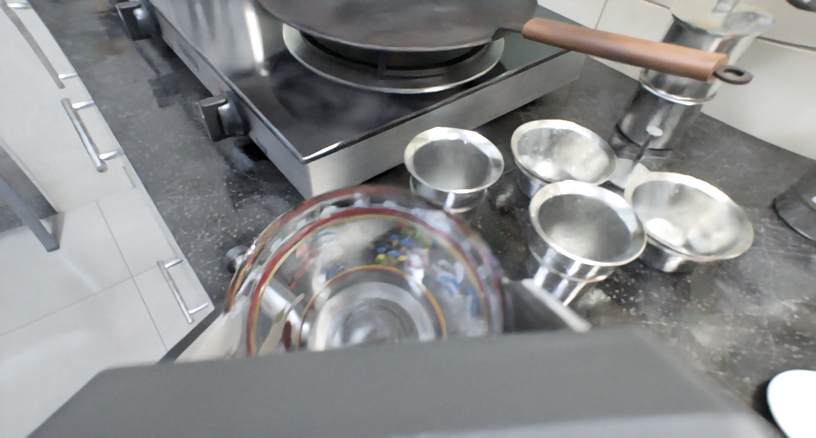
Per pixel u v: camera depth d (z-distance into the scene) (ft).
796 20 1.530
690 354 1.078
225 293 1.122
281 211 1.321
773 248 1.328
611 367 0.213
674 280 1.227
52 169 4.598
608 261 0.913
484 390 0.201
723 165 1.585
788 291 1.225
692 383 0.199
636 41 0.938
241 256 1.129
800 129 1.626
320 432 0.181
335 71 1.348
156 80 1.756
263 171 1.436
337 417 0.189
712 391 0.195
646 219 1.363
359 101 1.265
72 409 0.207
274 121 1.177
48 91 4.168
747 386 1.035
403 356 0.231
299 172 1.187
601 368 0.213
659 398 0.190
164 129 1.552
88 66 1.794
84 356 3.851
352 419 0.188
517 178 1.433
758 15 1.336
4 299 4.190
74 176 4.772
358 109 1.238
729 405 0.187
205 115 1.303
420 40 1.193
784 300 1.204
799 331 1.144
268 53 1.416
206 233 1.249
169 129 1.554
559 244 1.172
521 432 0.177
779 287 1.232
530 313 0.377
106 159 1.774
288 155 1.197
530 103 1.795
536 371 0.213
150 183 1.370
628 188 1.257
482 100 1.449
